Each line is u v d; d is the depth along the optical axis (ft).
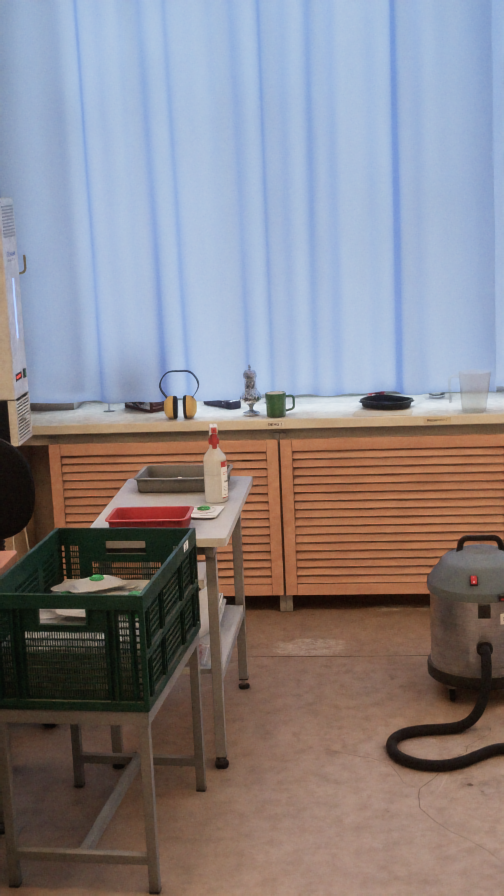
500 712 14.502
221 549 17.774
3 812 11.299
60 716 11.020
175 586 11.910
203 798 12.862
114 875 11.553
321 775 13.226
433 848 11.760
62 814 12.674
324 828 12.191
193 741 14.124
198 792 12.988
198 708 12.823
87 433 17.601
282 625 17.468
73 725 13.071
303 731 14.247
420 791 12.808
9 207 16.692
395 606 17.998
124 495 14.576
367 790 12.875
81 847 11.360
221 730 13.382
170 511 13.351
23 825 12.498
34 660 10.962
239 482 14.923
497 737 13.896
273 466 17.457
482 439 17.130
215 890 11.246
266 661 16.255
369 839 11.961
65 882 11.477
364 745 13.848
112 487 17.725
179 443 17.510
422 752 13.629
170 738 14.223
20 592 11.715
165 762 12.995
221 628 14.493
